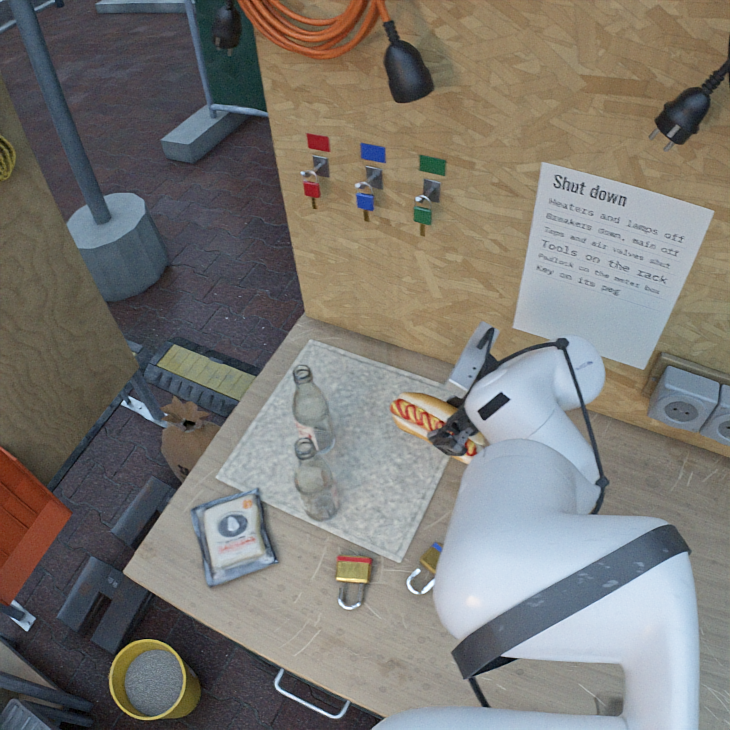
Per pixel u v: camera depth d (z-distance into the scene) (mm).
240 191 2924
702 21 453
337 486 890
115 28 5110
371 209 794
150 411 2003
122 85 4034
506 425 523
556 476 370
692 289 686
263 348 2239
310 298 1075
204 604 783
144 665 1388
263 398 1008
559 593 266
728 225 598
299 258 1002
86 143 3463
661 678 238
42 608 1608
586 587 264
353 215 869
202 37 2786
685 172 580
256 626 761
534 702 673
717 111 511
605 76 546
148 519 1745
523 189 702
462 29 578
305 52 622
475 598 283
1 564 1385
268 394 1013
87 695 1438
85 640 1546
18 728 1072
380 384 1008
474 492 358
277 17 611
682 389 752
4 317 1264
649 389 836
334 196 856
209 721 1402
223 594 792
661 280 700
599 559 271
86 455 1970
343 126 751
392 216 836
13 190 1171
